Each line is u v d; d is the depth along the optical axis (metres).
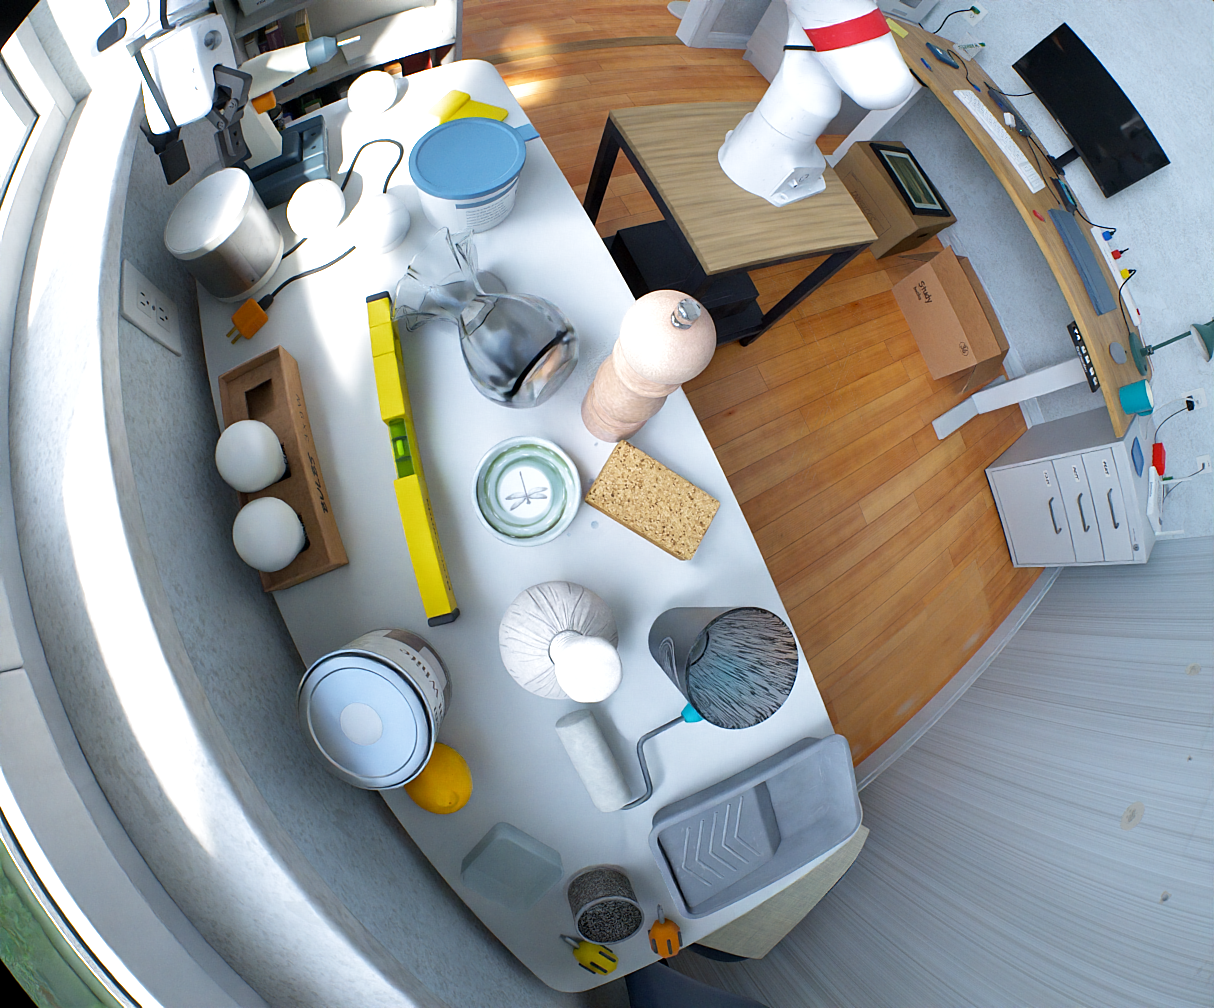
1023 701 1.123
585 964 0.382
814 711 0.500
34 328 0.153
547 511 0.448
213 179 0.287
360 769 0.289
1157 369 0.984
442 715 0.358
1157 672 0.750
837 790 0.473
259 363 0.372
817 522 1.379
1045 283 1.325
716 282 1.100
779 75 0.521
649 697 0.461
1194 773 0.408
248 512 0.300
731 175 0.723
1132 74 0.435
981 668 1.409
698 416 1.325
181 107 0.188
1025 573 1.616
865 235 0.789
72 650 0.157
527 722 0.433
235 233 0.307
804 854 0.439
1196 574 0.853
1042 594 1.525
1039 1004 0.277
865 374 1.479
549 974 0.399
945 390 1.573
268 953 0.164
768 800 0.471
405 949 0.268
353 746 0.290
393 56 0.845
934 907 0.689
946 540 1.503
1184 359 0.847
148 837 0.154
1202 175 0.423
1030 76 0.745
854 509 1.415
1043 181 0.882
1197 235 0.576
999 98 0.876
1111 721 0.775
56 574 0.158
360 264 0.434
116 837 0.134
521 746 0.429
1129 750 0.647
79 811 0.107
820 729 0.500
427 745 0.309
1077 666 1.060
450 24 0.861
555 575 0.453
